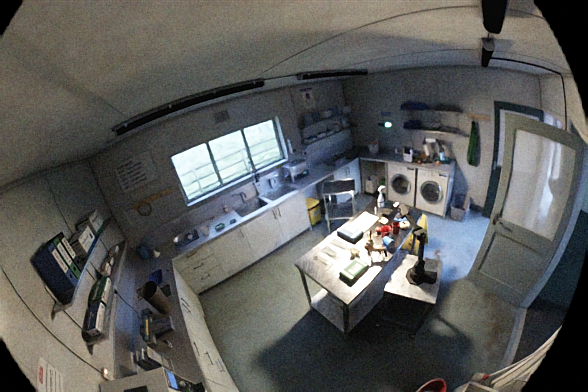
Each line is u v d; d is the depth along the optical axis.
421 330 1.336
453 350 0.906
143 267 2.197
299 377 1.345
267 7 0.430
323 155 4.172
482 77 1.508
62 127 0.502
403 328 1.339
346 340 1.612
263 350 1.730
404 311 1.649
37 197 0.656
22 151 0.297
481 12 0.195
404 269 1.422
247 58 0.967
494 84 1.362
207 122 2.776
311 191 4.212
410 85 2.773
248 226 2.883
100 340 0.600
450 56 1.248
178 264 2.387
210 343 1.674
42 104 0.238
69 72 0.243
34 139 0.339
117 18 0.204
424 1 0.329
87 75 0.329
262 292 2.573
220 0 0.327
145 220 2.530
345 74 2.400
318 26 0.663
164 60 0.570
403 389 0.843
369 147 3.978
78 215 1.270
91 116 0.665
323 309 1.899
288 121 3.542
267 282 2.732
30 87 0.134
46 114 0.301
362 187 4.208
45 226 0.685
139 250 2.292
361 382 1.107
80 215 1.311
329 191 2.917
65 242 0.721
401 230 1.726
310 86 3.637
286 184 3.579
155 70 0.622
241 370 1.508
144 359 0.768
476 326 0.942
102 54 0.292
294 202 3.263
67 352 0.309
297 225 3.412
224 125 2.932
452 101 2.210
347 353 1.465
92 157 1.884
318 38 0.843
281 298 2.405
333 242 1.890
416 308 1.606
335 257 1.714
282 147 3.721
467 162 2.286
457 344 0.933
